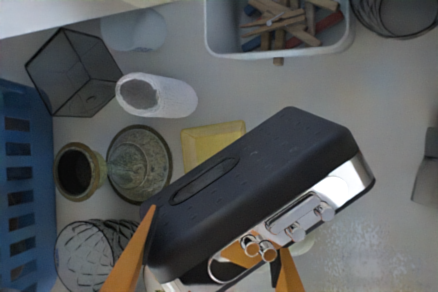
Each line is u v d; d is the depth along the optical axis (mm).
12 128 680
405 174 503
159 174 611
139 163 601
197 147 597
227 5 551
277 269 221
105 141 661
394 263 509
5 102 732
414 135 498
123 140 623
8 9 107
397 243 507
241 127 567
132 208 645
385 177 511
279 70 557
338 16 513
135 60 638
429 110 492
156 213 241
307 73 543
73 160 555
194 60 602
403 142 503
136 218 643
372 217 517
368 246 519
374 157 515
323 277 541
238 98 579
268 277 568
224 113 587
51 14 113
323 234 540
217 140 586
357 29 520
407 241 503
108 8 111
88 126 673
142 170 603
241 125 564
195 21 600
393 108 506
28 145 695
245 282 580
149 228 228
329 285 537
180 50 610
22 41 721
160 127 625
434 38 489
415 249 500
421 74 494
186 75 607
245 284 580
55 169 536
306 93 544
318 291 543
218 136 585
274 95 560
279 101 558
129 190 618
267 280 568
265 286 569
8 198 661
